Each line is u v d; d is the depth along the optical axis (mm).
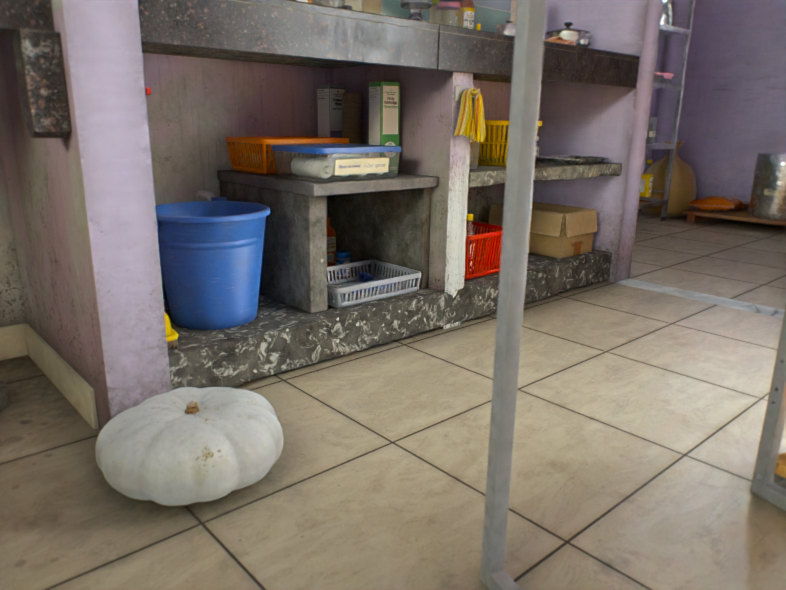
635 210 2511
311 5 1362
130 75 1091
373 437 1257
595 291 2384
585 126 2503
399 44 1545
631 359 1698
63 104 1059
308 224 1590
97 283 1128
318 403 1404
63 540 937
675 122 4005
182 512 1009
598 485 1103
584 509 1033
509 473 812
